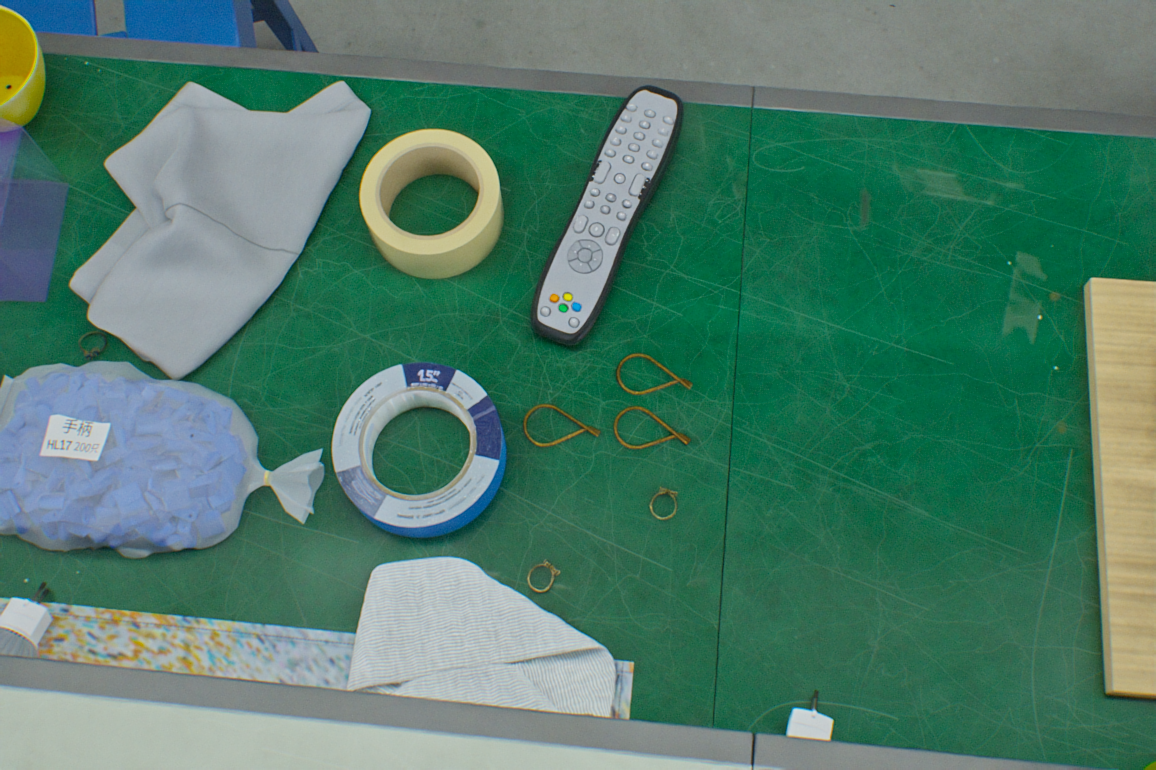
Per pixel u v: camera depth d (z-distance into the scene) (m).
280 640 0.977
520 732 0.625
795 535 0.998
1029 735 0.942
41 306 1.080
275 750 0.626
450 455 1.027
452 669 0.957
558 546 0.999
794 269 1.078
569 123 1.132
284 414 1.042
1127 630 0.949
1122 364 1.023
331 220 1.103
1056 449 1.018
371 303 1.075
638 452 1.024
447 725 0.627
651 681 0.961
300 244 1.084
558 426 1.033
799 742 0.620
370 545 1.002
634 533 1.001
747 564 0.991
